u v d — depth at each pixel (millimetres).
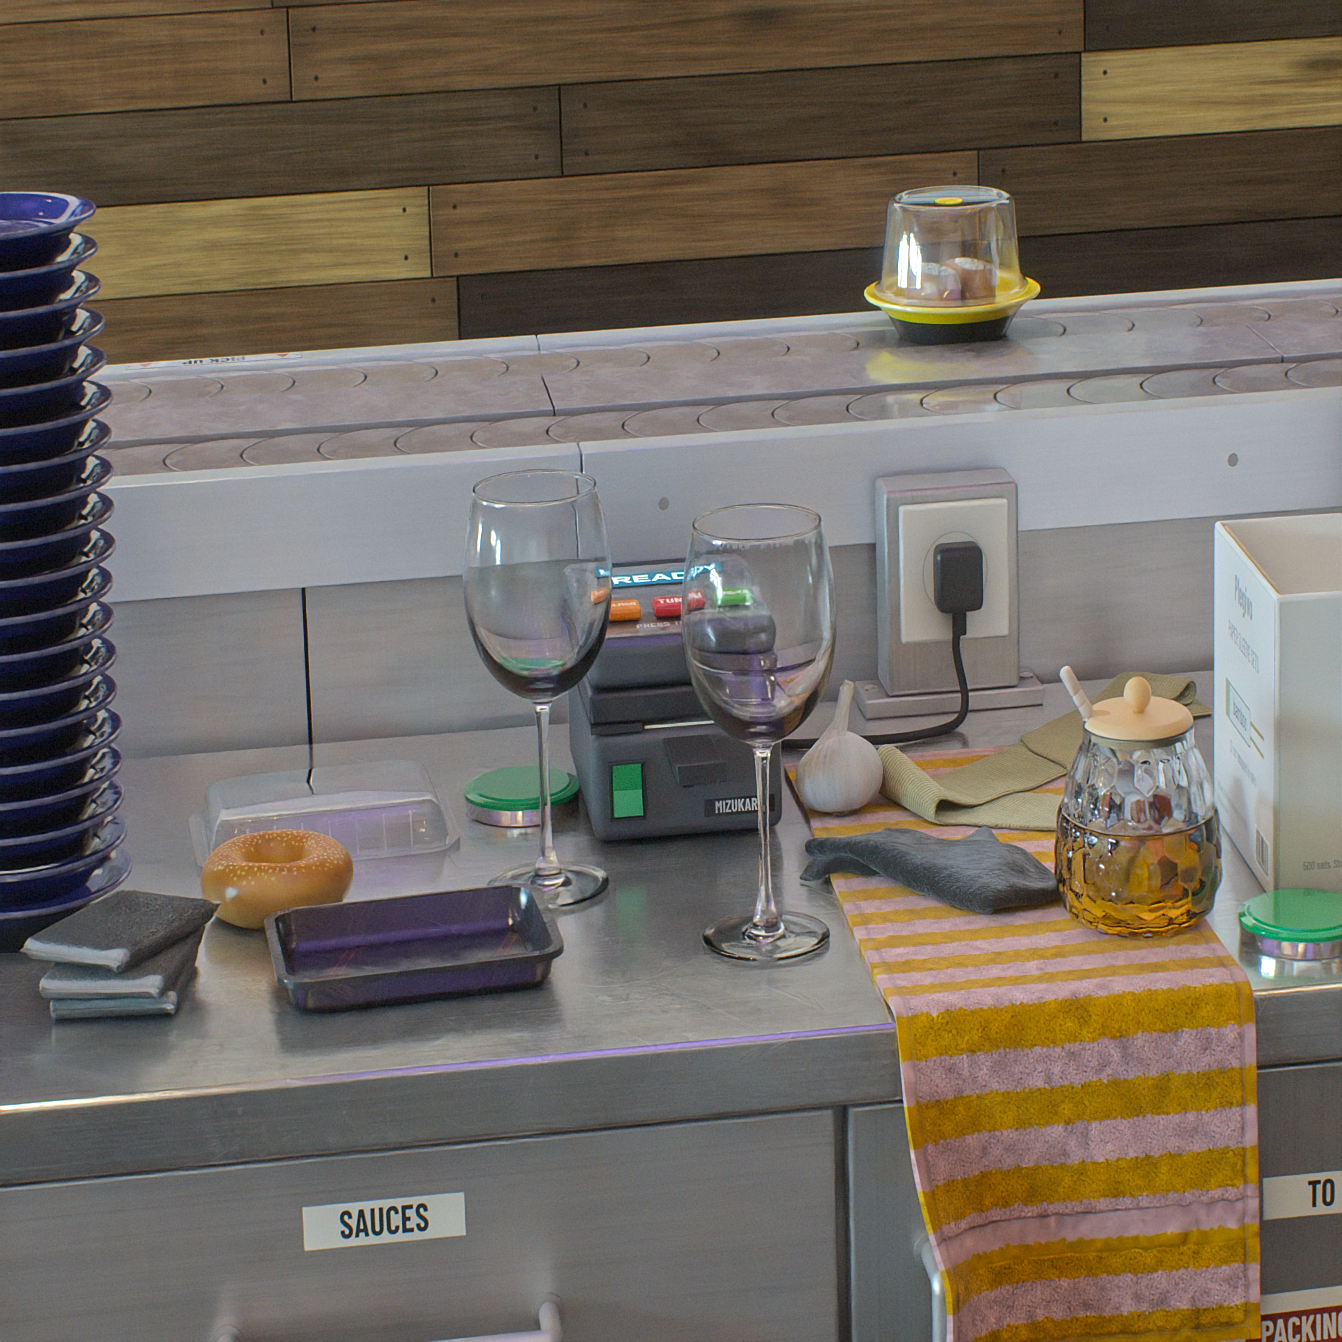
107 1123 2301
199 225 5235
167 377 3212
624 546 2919
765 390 3061
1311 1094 2411
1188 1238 2396
